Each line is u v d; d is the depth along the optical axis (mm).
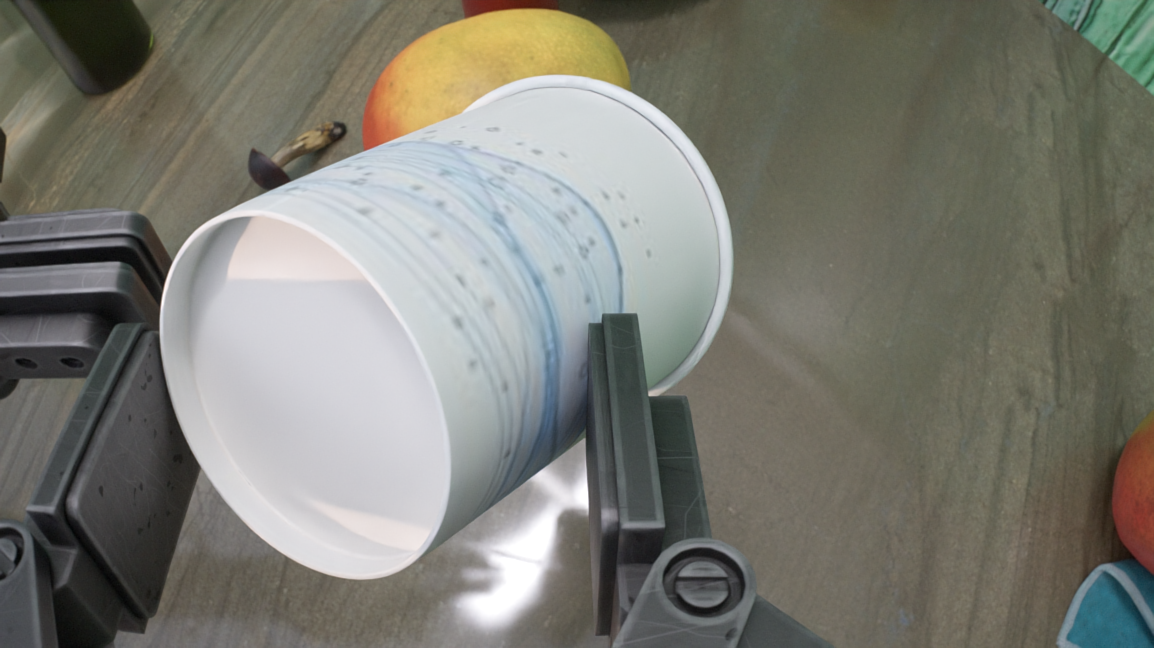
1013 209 442
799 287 426
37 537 93
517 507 387
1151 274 422
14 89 527
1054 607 352
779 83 481
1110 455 380
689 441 110
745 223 443
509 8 407
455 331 99
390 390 106
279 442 121
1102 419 389
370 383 107
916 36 497
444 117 349
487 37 358
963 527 372
